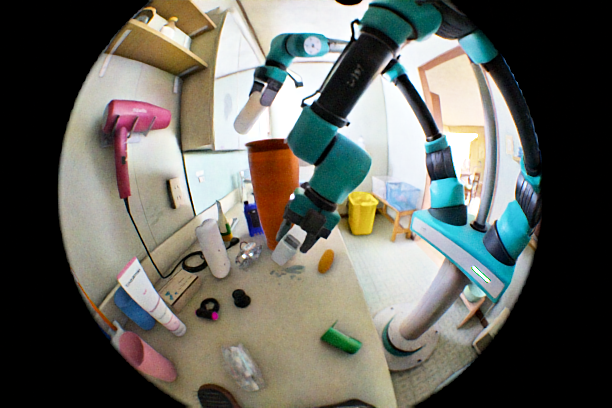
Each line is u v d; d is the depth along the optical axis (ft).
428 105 3.231
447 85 4.251
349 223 6.585
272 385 0.244
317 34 0.741
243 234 1.642
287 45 0.819
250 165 1.111
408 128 4.584
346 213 7.411
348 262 1.116
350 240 5.501
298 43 0.761
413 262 3.645
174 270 0.928
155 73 0.636
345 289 0.854
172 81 0.924
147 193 0.860
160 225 0.991
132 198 0.680
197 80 1.106
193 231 1.438
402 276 3.261
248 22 2.254
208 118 1.246
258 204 1.200
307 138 0.691
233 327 0.570
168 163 1.138
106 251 0.316
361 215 5.484
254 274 1.040
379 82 5.500
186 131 1.275
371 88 5.636
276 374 0.314
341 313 0.674
